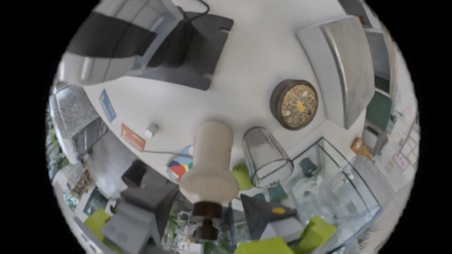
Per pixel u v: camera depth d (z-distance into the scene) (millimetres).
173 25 56
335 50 69
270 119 201
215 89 164
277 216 52
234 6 86
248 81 161
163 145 211
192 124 193
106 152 1236
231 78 157
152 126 170
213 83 159
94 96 109
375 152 706
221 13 94
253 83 163
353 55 62
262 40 124
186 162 237
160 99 160
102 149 1185
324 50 87
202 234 60
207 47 120
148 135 162
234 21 104
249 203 81
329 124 221
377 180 870
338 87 112
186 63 129
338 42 59
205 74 149
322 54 97
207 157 122
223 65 145
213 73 149
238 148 231
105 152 1234
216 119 192
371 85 83
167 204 58
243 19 102
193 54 123
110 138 1093
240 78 158
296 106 154
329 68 105
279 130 216
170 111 174
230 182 95
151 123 181
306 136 233
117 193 2367
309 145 251
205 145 137
